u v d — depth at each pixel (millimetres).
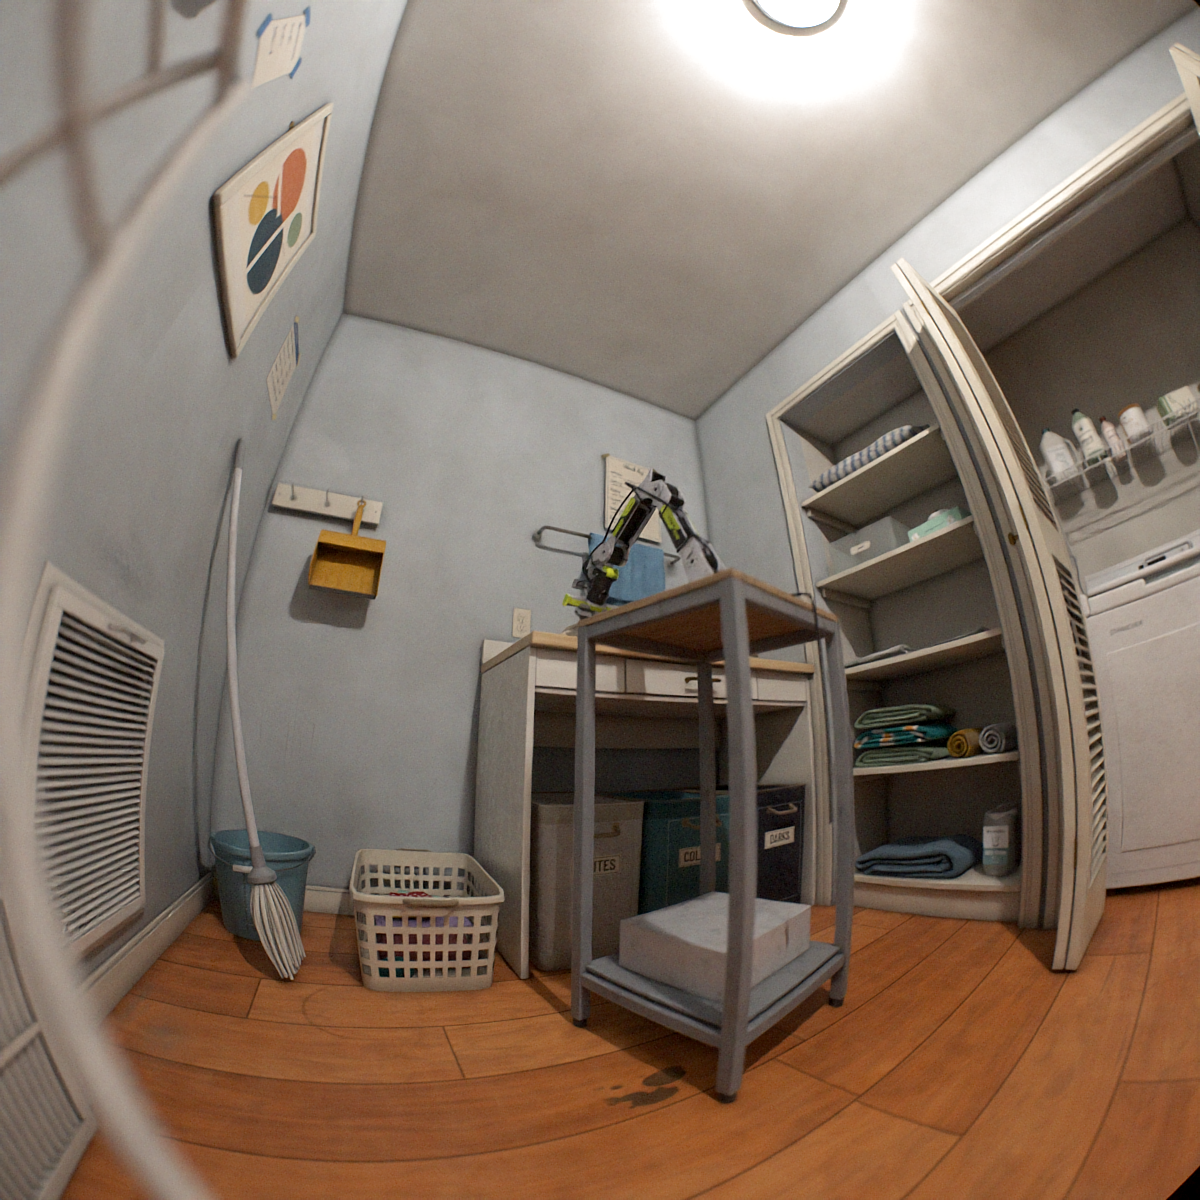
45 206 177
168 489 728
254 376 1056
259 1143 234
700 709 1191
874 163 1105
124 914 488
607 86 1001
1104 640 847
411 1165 283
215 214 528
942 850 1071
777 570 1926
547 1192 265
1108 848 675
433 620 1665
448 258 1662
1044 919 664
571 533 1919
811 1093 415
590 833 860
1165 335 859
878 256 1488
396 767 1449
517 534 1924
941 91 741
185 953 652
